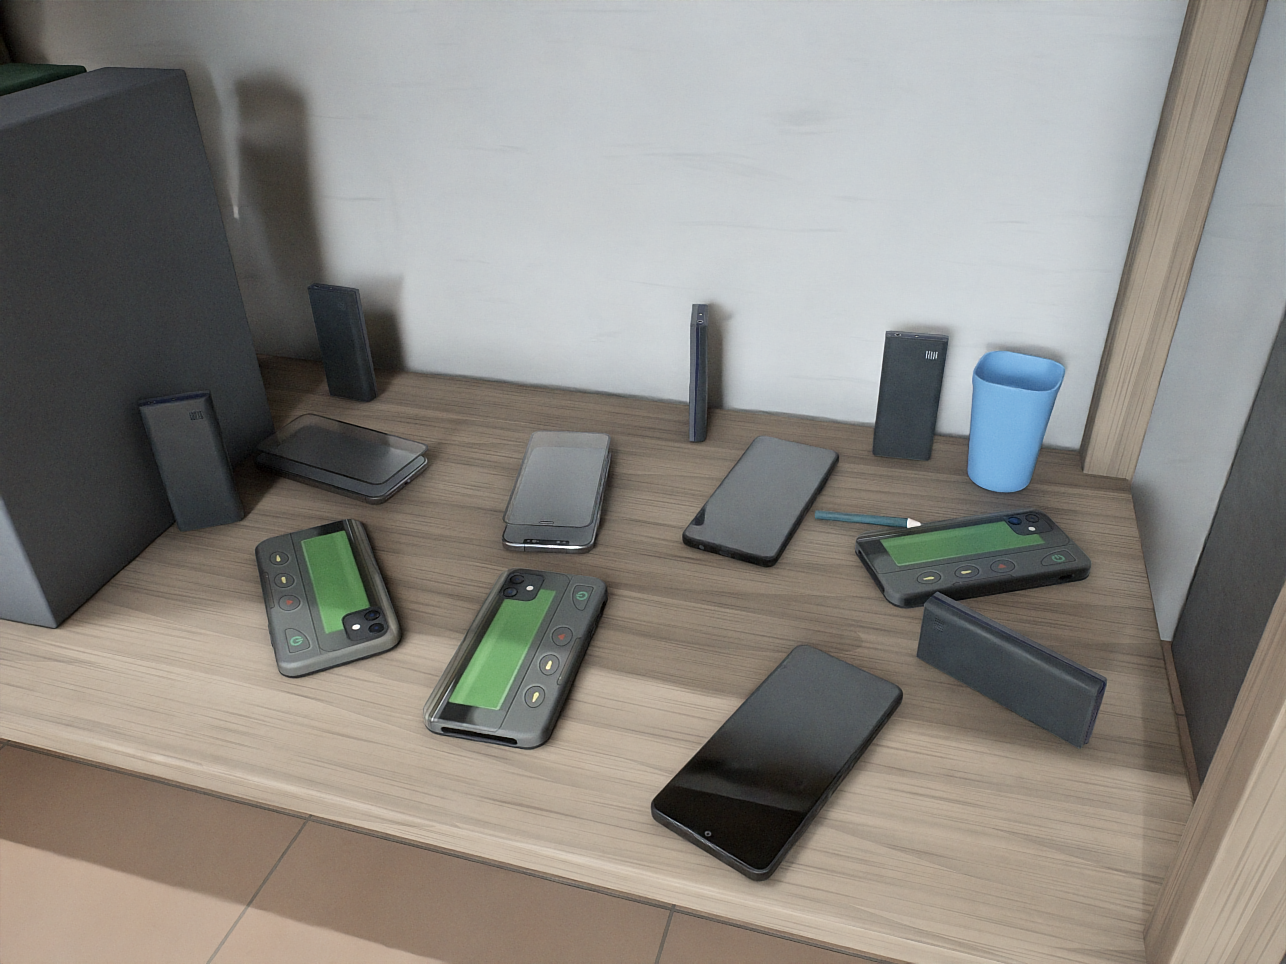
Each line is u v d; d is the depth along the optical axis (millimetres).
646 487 836
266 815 807
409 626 694
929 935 492
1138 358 778
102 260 699
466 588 728
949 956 489
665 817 542
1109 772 574
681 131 837
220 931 722
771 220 855
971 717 612
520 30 831
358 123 916
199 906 739
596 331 959
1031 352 851
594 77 834
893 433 853
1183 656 905
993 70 748
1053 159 768
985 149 778
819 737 588
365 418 946
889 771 578
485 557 759
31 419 657
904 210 819
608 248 911
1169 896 458
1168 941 450
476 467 868
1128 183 762
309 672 654
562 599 697
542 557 757
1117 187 766
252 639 686
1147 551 916
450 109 884
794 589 719
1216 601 835
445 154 908
